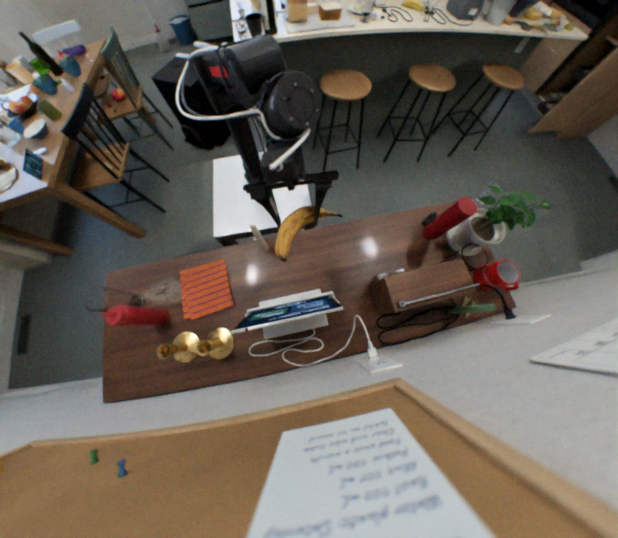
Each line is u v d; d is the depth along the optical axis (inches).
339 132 73.62
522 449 4.74
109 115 55.83
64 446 9.29
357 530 3.53
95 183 47.63
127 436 9.83
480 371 10.38
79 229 63.63
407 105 67.50
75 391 32.96
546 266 58.09
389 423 7.22
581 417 4.92
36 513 4.70
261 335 22.93
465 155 71.62
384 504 4.00
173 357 22.19
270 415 10.25
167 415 14.35
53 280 58.05
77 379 49.22
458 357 13.45
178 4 88.76
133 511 4.74
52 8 74.37
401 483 4.46
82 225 64.09
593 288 20.19
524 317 17.45
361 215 63.84
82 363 50.56
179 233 62.54
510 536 2.63
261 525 4.03
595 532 2.30
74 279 58.13
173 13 91.61
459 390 9.11
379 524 3.55
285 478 5.52
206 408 14.65
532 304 23.00
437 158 71.03
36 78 44.34
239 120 18.87
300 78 8.40
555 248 59.95
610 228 62.28
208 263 25.63
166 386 21.23
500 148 73.03
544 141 74.95
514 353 11.21
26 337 54.13
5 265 52.73
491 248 60.11
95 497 5.33
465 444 5.15
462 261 19.90
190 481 5.98
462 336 18.49
